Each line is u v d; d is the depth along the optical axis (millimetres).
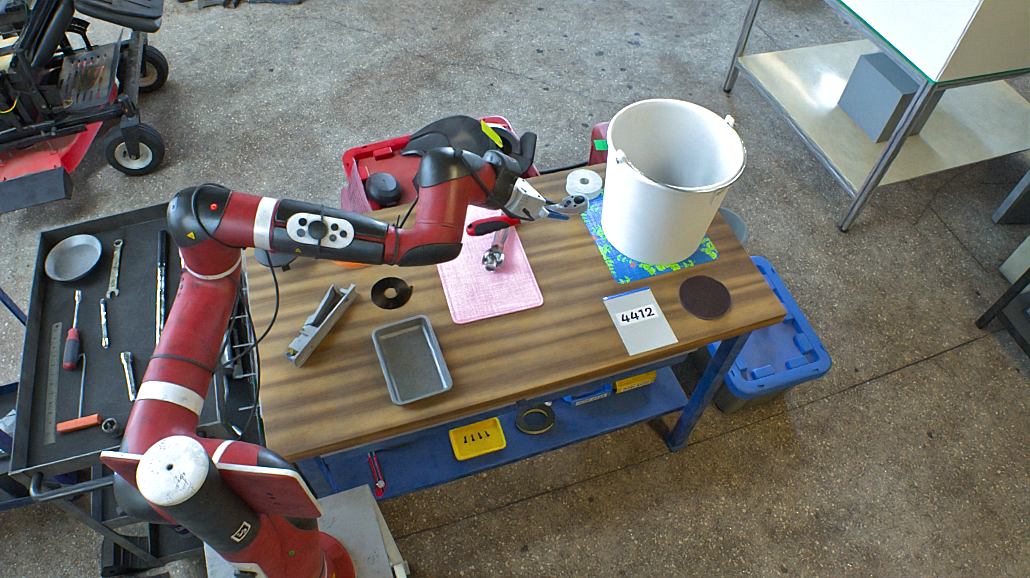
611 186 1480
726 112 3321
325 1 3835
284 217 1030
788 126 3280
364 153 2471
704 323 1480
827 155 2803
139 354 1411
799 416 2281
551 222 1648
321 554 1051
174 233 1026
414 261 1083
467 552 1957
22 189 2530
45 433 1280
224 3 3762
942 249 2810
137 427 954
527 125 3180
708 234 1647
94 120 2659
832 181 3043
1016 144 2954
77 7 2359
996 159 3233
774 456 2185
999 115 3092
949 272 2728
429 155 1083
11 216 2703
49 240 1580
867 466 2169
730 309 1507
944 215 2945
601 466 2145
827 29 3909
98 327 1448
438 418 1330
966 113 3077
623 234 1535
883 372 2404
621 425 2022
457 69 3442
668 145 1611
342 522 1249
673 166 1652
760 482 2126
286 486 756
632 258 1578
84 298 1495
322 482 1490
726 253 1611
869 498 2098
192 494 677
